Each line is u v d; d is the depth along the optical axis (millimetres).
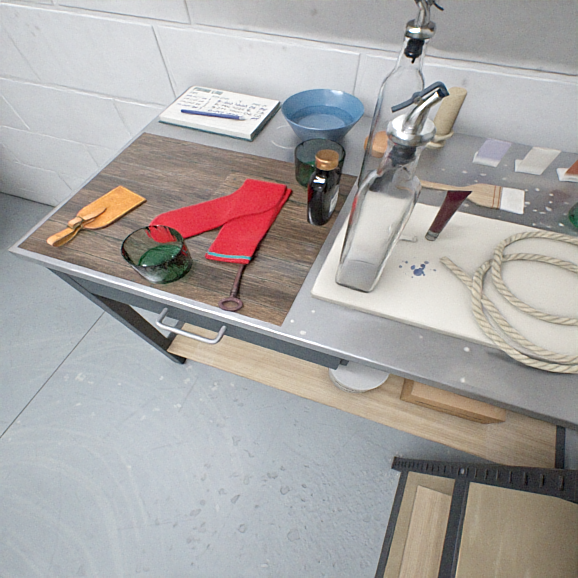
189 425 1230
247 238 571
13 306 1506
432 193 636
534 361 447
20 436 1221
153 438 1209
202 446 1193
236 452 1181
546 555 596
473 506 636
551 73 602
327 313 508
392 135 278
